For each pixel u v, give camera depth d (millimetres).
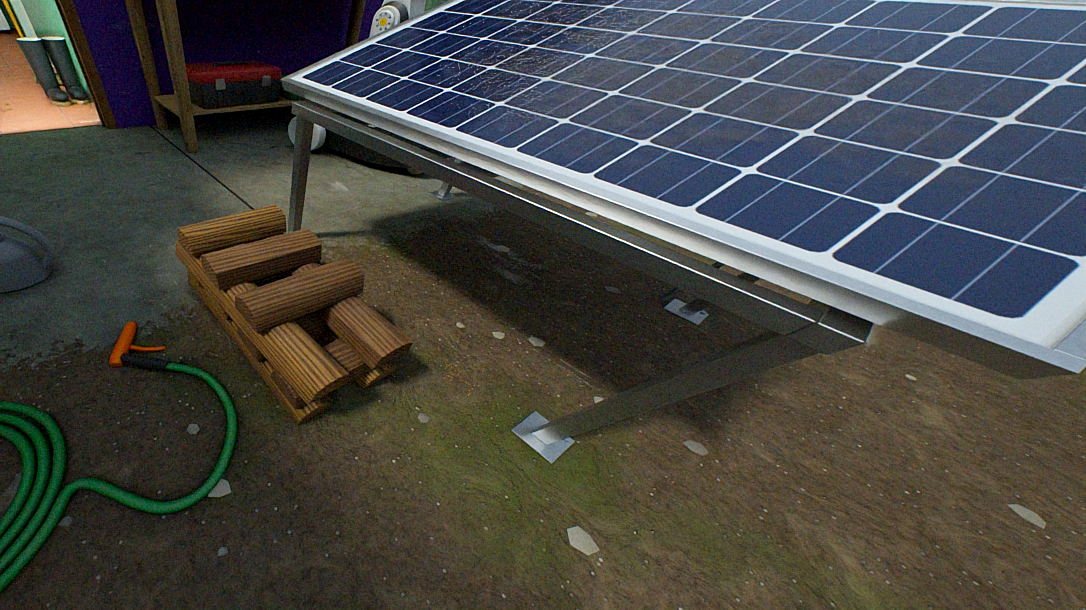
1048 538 590
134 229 1126
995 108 378
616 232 422
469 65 664
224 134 1847
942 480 655
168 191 1334
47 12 2058
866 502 617
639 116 485
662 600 498
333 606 473
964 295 283
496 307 946
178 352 771
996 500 633
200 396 696
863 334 309
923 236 316
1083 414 791
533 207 471
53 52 1978
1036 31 429
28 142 1612
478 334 867
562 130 501
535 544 540
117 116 1787
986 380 851
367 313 659
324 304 658
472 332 871
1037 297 272
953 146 362
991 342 261
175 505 538
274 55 1959
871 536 576
